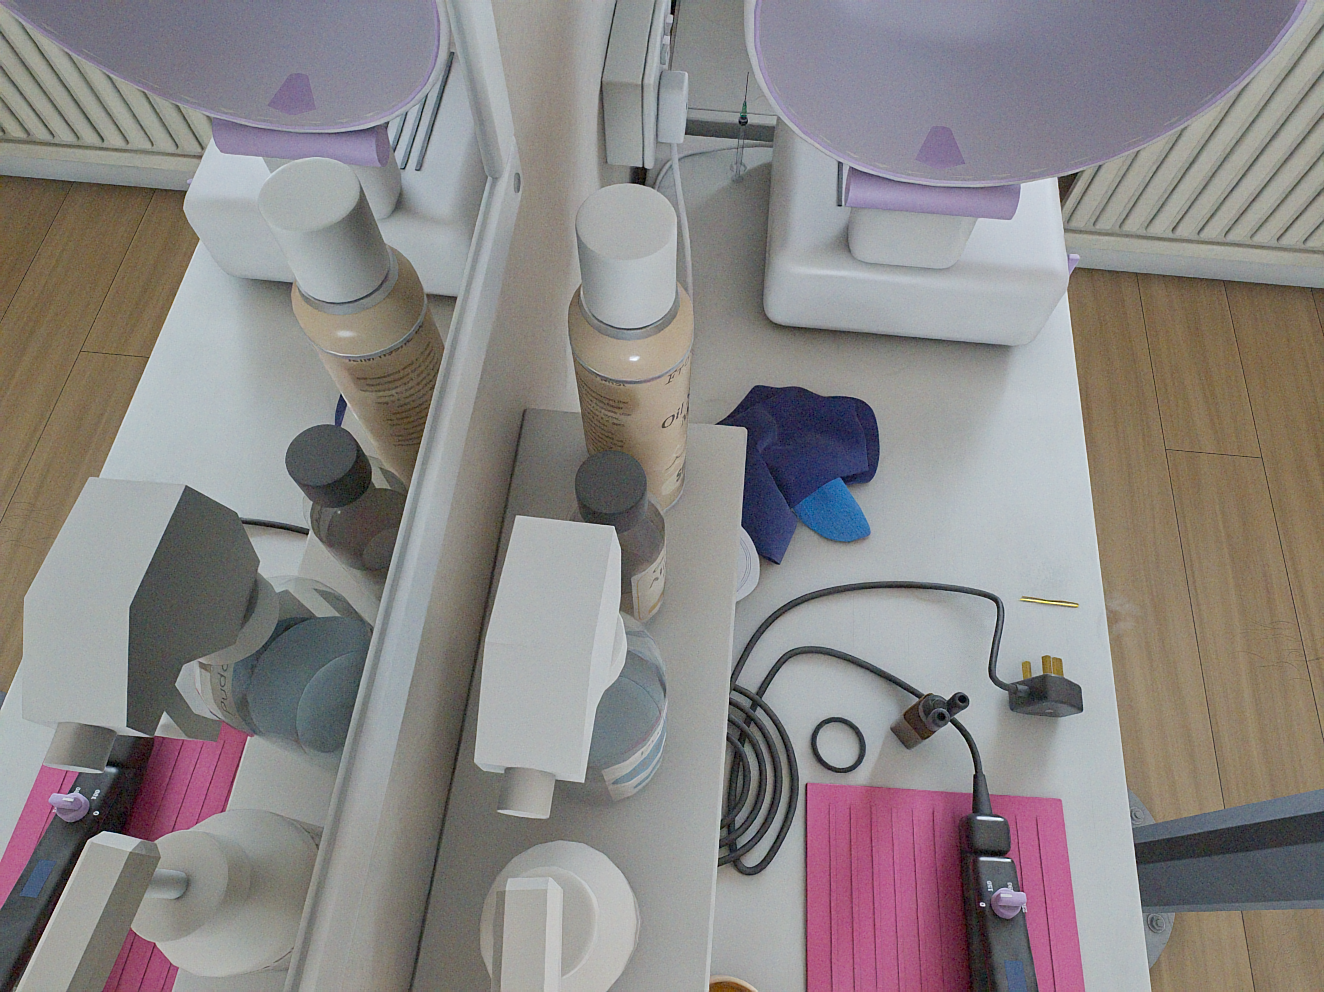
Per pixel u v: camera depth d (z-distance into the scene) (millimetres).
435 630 374
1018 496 806
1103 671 737
